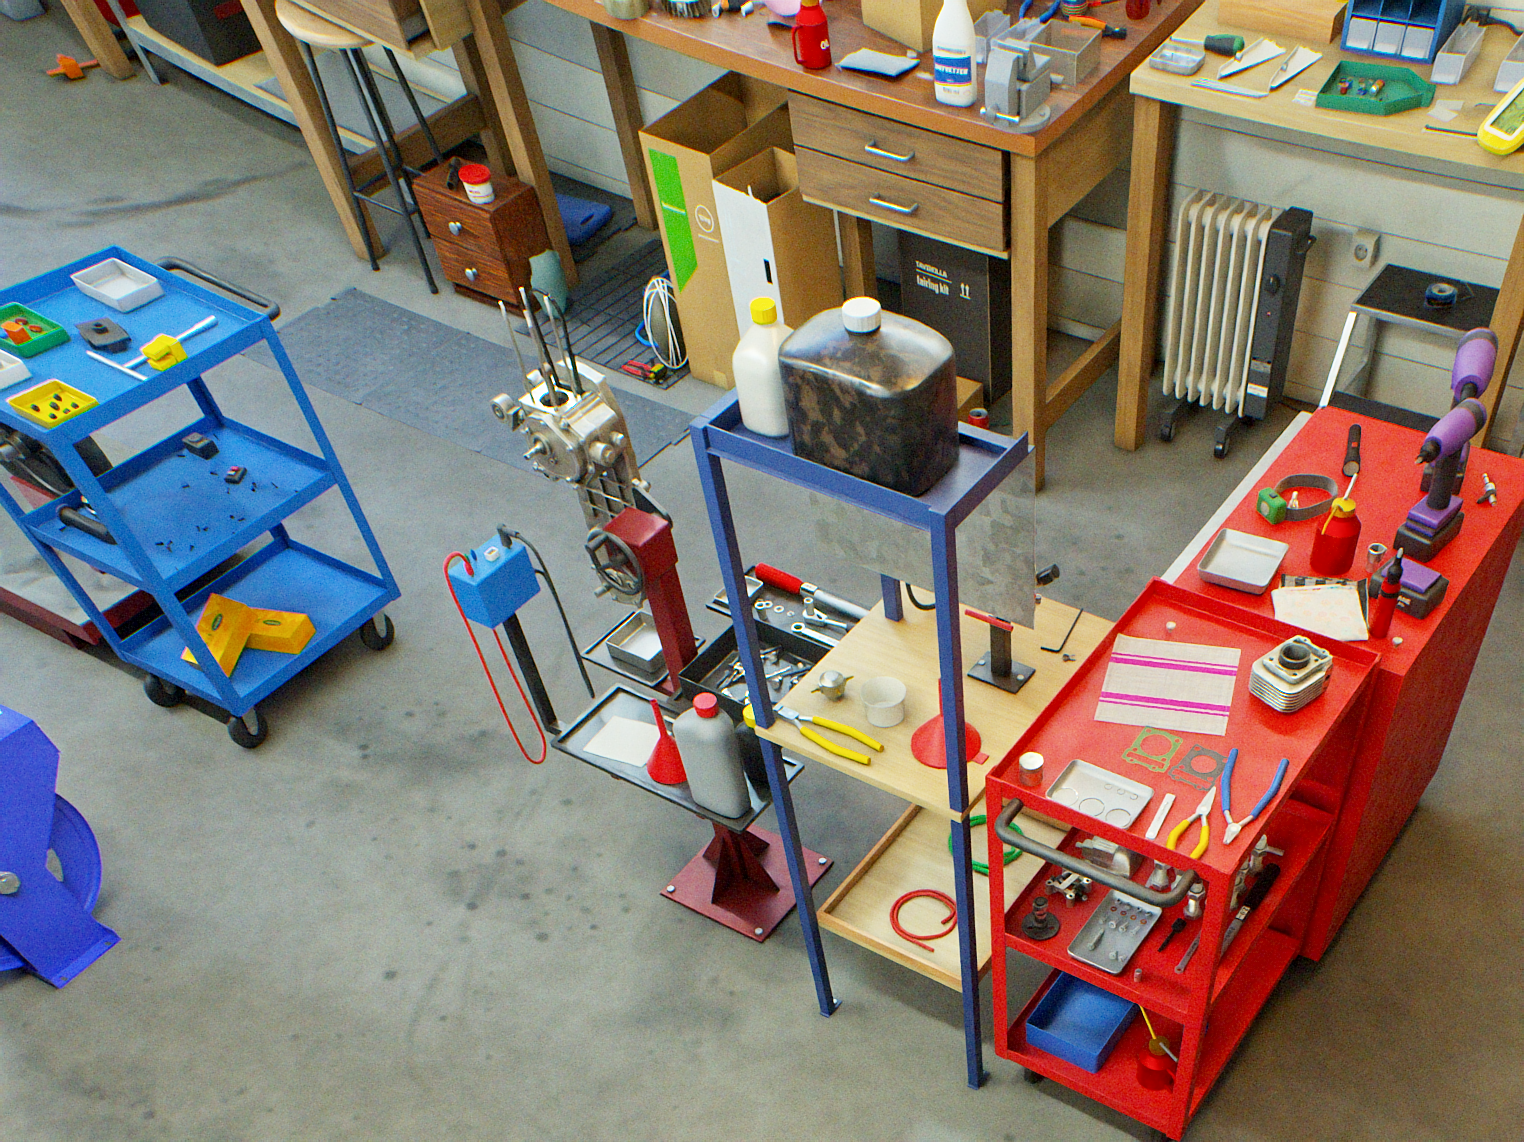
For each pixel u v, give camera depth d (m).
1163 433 4.057
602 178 4.983
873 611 2.425
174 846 3.263
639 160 4.696
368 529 3.398
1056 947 2.390
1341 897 2.736
